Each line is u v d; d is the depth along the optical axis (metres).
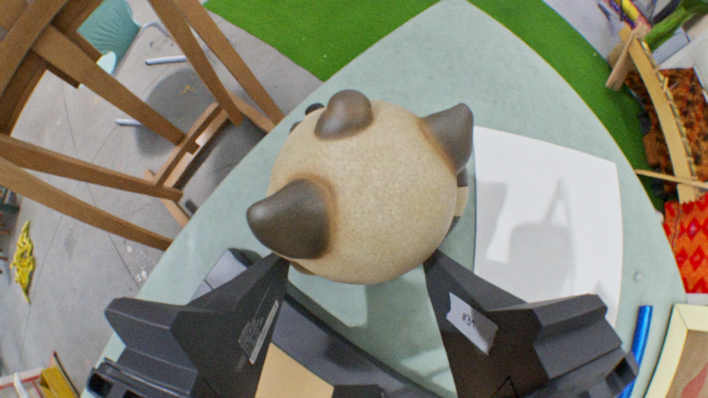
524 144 0.197
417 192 0.074
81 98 1.164
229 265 0.162
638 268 0.177
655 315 0.163
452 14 0.226
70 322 0.889
